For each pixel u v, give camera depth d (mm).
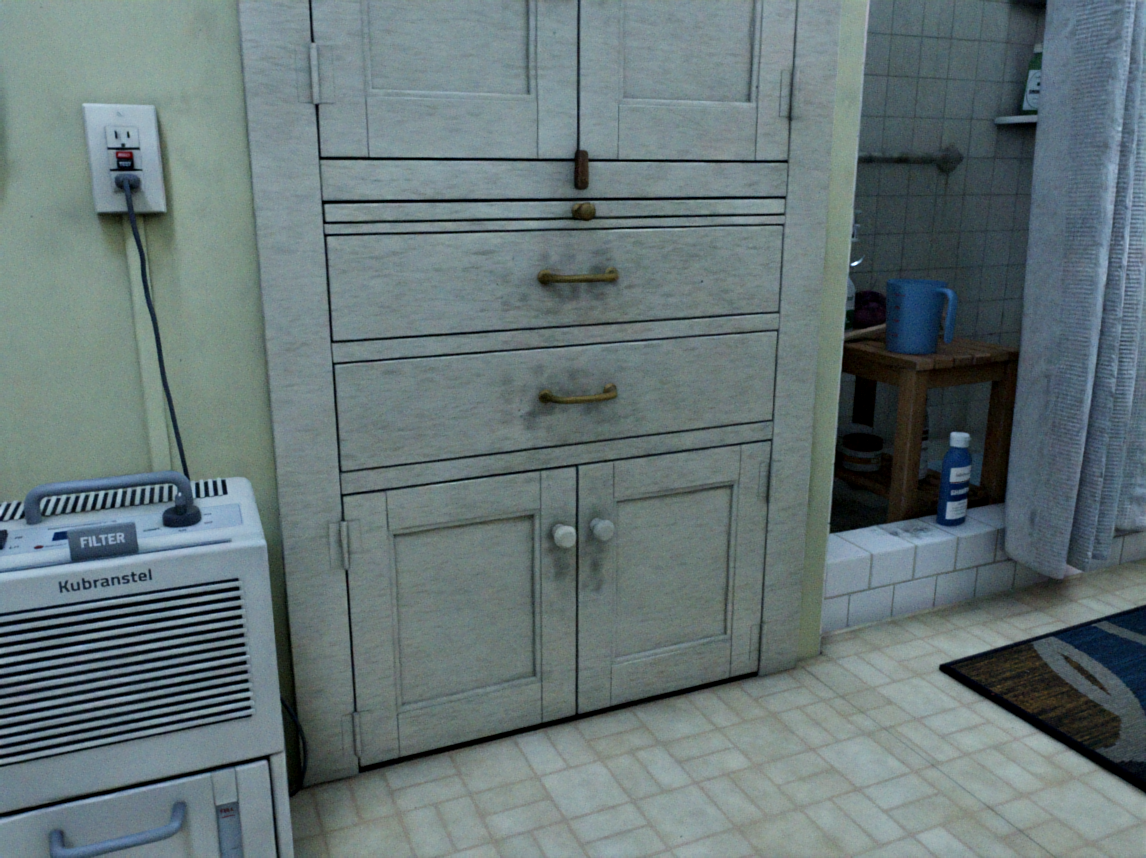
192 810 963
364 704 1298
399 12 1114
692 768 1333
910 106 2579
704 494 1456
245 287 1128
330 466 1200
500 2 1158
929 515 1961
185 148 1068
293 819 1228
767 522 1511
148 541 918
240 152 1091
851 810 1243
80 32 1002
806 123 1365
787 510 1520
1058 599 1871
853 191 1451
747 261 1379
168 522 948
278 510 1207
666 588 1469
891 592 1772
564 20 1188
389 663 1298
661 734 1416
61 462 1092
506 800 1265
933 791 1282
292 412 1165
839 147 1421
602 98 1232
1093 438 1709
